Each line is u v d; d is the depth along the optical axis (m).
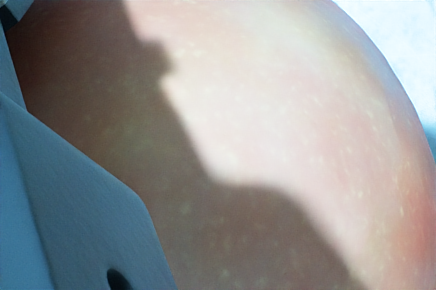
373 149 0.111
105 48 0.106
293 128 0.105
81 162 0.054
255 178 0.102
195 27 0.109
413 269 0.112
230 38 0.109
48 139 0.052
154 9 0.110
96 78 0.104
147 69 0.104
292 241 0.101
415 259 0.113
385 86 0.120
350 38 0.121
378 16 0.287
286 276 0.100
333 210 0.105
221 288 0.098
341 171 0.107
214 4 0.112
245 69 0.107
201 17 0.110
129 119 0.102
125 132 0.101
